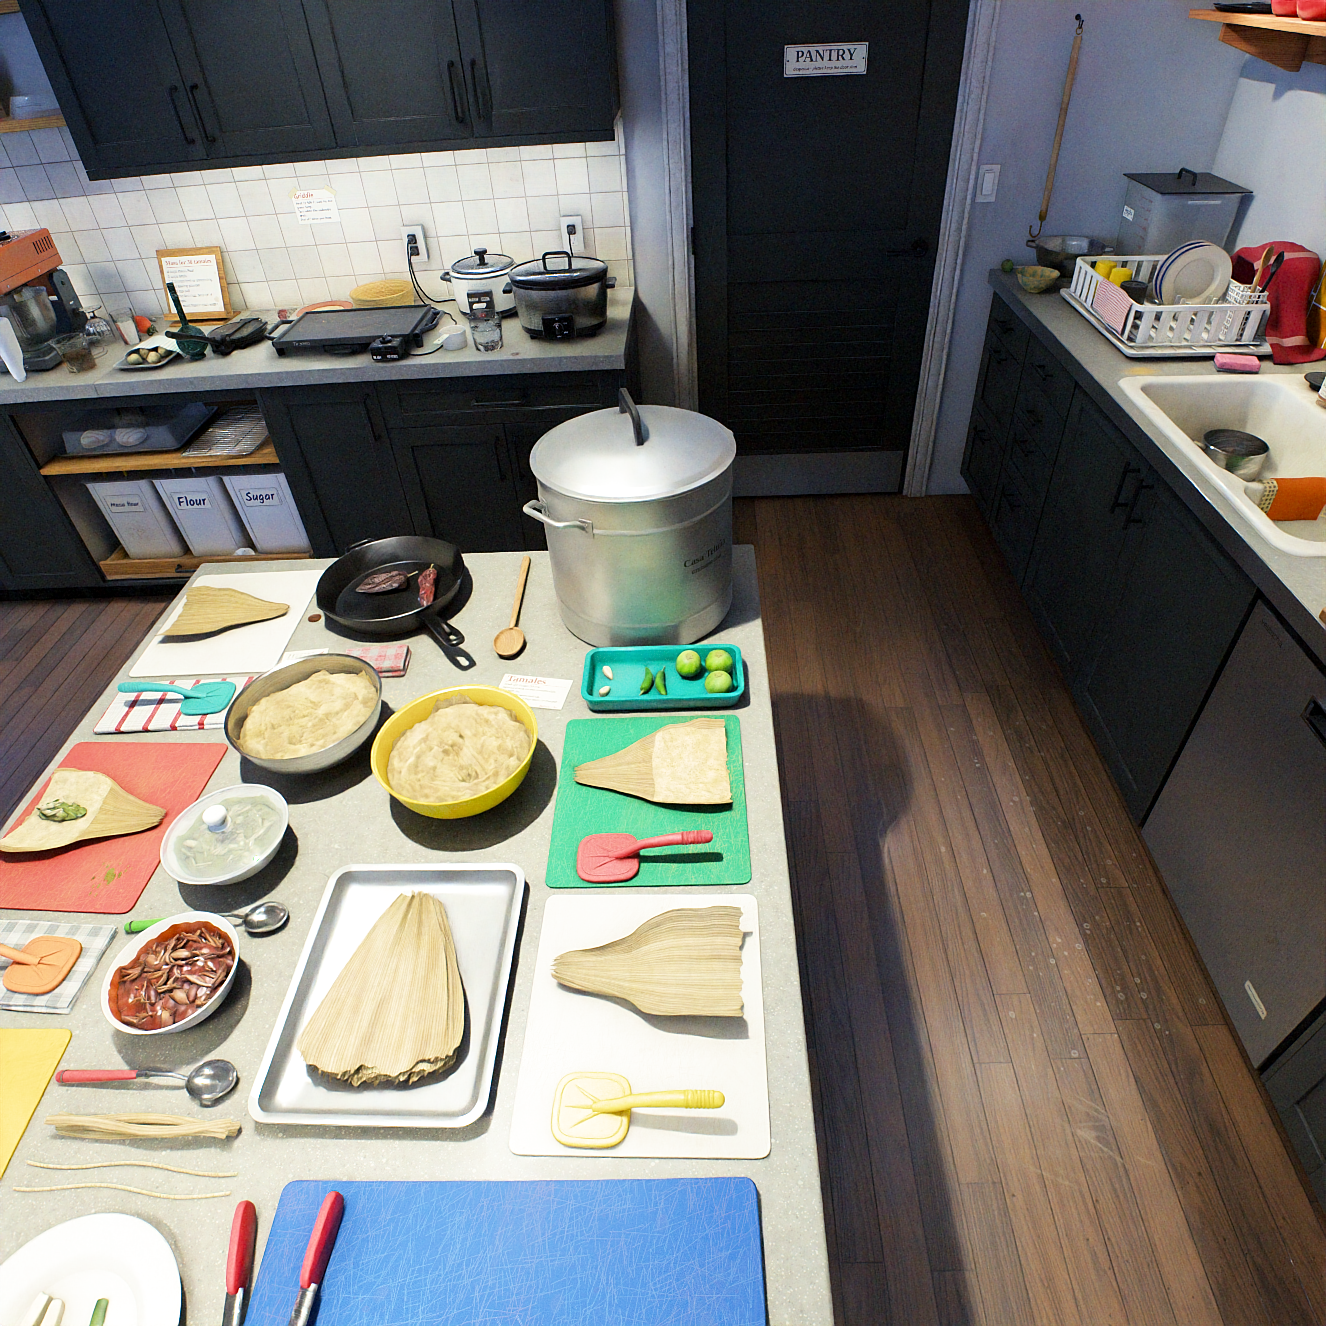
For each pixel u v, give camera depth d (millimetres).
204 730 1294
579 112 2385
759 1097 838
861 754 2451
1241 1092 1678
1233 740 1678
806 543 3312
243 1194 791
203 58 2303
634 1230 746
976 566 3140
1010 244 2895
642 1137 815
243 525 3144
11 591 3262
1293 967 1501
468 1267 728
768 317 3091
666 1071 863
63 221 2872
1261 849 1593
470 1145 819
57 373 2692
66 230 2892
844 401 3299
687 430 1272
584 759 1205
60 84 2334
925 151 2713
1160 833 1968
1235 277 2404
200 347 2665
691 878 1043
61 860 1106
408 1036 879
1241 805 1655
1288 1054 1518
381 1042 876
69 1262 736
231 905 1046
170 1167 808
